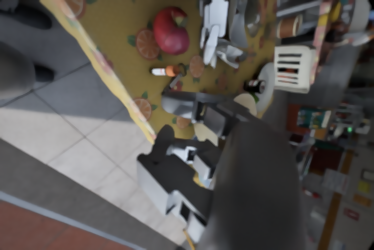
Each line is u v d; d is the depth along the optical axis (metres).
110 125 0.983
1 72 0.213
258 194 0.061
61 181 0.876
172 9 0.237
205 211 0.073
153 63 0.288
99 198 1.062
